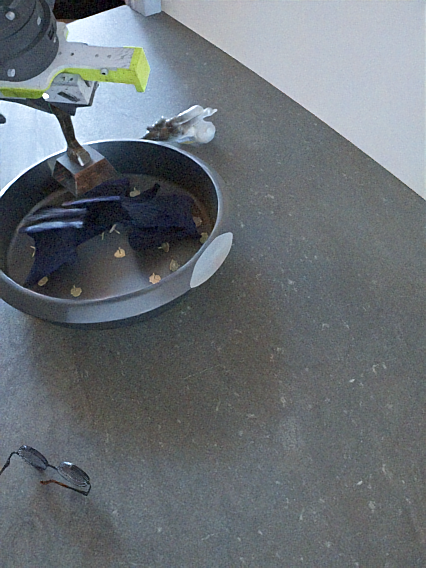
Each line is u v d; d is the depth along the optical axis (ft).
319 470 1.875
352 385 2.061
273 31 2.989
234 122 3.025
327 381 2.077
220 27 3.392
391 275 2.355
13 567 1.710
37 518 1.813
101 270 2.438
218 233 2.290
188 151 2.895
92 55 1.544
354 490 1.823
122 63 1.529
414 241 2.462
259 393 2.064
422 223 2.524
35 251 2.421
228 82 3.265
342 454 1.904
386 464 1.869
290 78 3.062
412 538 1.707
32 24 1.393
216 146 2.908
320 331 2.209
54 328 2.280
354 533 1.735
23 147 3.003
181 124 2.809
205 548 1.737
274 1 2.858
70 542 1.762
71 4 6.718
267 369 2.122
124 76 1.555
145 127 3.038
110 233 2.565
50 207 2.546
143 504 1.835
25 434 2.004
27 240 2.569
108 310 2.108
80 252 2.506
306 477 1.863
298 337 2.198
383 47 2.393
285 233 2.524
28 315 2.325
